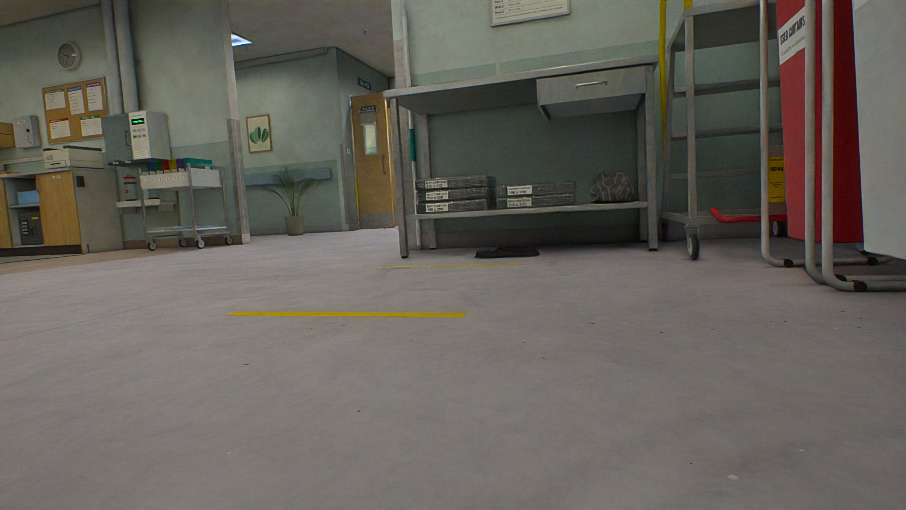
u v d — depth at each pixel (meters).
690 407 0.564
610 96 2.189
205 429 0.582
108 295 1.804
